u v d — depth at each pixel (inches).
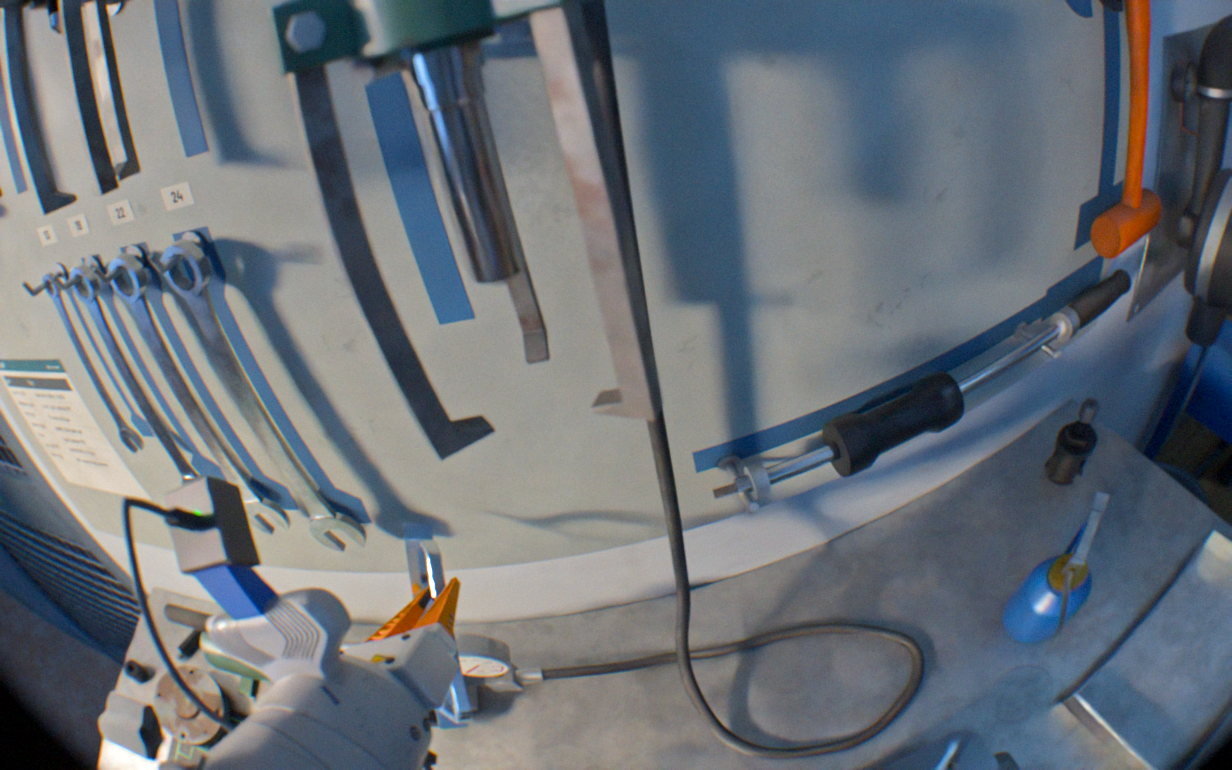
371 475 13.68
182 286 10.37
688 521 16.50
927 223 15.35
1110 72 16.18
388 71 8.31
